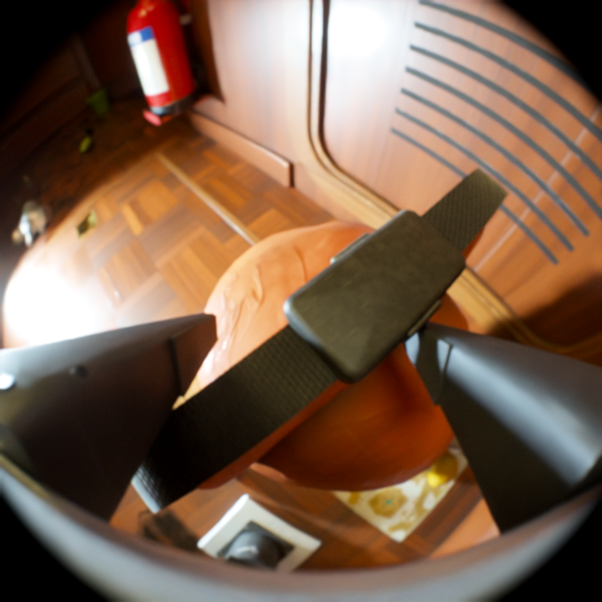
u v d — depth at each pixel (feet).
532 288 0.869
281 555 0.870
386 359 0.452
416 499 1.022
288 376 0.252
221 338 0.496
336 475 0.401
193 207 1.715
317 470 0.405
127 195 1.807
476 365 0.166
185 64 1.219
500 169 0.693
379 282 0.267
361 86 0.862
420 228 0.296
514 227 0.793
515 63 0.370
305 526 0.987
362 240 0.292
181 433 0.219
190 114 1.981
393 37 0.583
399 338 0.247
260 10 0.742
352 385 0.436
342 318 0.253
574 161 0.429
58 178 2.062
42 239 1.685
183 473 0.203
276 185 1.782
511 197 0.727
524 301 0.943
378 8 0.504
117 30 1.412
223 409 0.233
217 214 1.683
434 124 0.775
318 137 1.253
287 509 1.026
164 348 0.200
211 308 0.543
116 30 1.411
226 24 0.918
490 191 0.350
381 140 1.020
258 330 0.490
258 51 0.999
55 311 1.404
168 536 0.908
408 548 0.901
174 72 1.198
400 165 1.047
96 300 1.440
